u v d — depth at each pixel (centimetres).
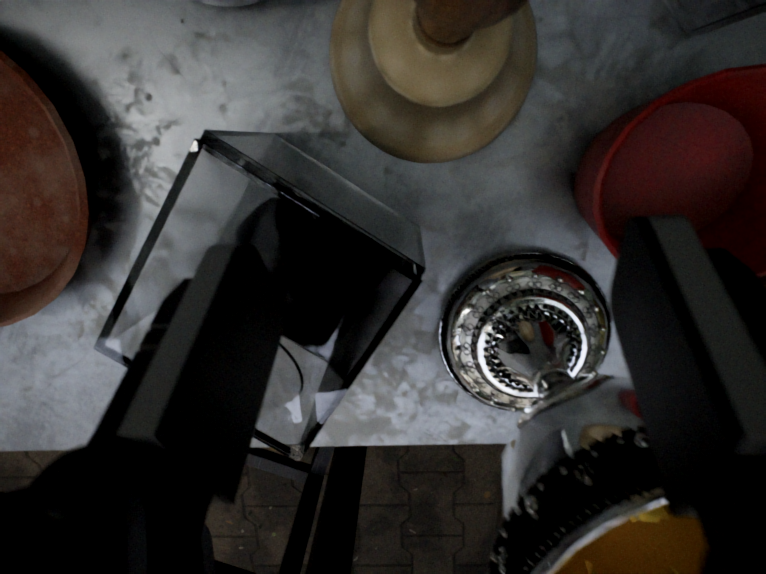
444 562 134.8
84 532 5.1
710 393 5.2
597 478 8.6
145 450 6.2
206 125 21.0
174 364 6.6
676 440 6.1
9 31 20.2
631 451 8.7
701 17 17.8
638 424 9.2
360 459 59.0
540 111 20.3
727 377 5.3
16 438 26.0
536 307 20.5
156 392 6.3
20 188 21.5
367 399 24.5
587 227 21.6
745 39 19.2
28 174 21.3
